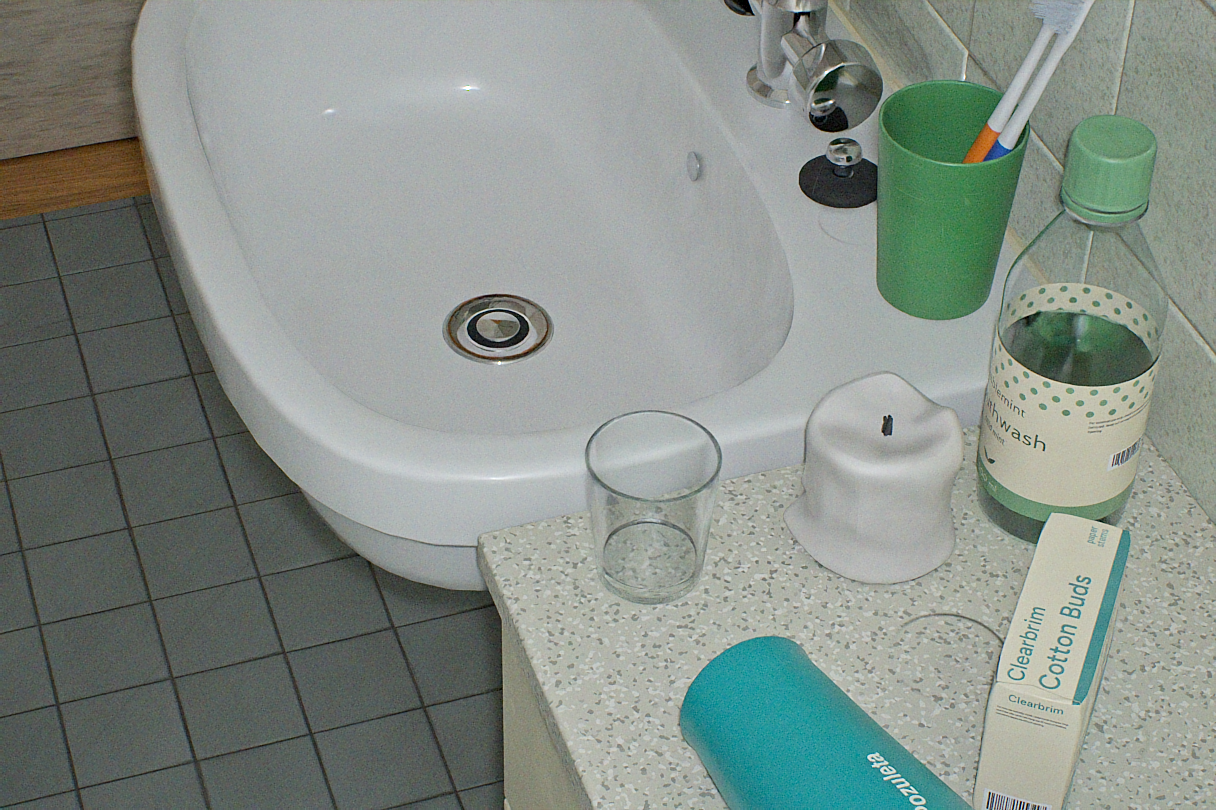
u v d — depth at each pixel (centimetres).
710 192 146.4
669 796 106.7
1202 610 115.7
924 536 115.4
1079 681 100.8
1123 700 111.3
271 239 156.0
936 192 123.9
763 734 100.9
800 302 131.2
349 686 224.8
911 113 128.6
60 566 235.8
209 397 254.6
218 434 250.3
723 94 145.7
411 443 122.1
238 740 219.7
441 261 155.9
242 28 157.5
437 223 158.7
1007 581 116.9
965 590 116.4
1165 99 116.7
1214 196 114.2
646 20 152.3
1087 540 107.0
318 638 229.2
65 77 279.7
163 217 139.9
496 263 155.8
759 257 139.7
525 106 165.0
